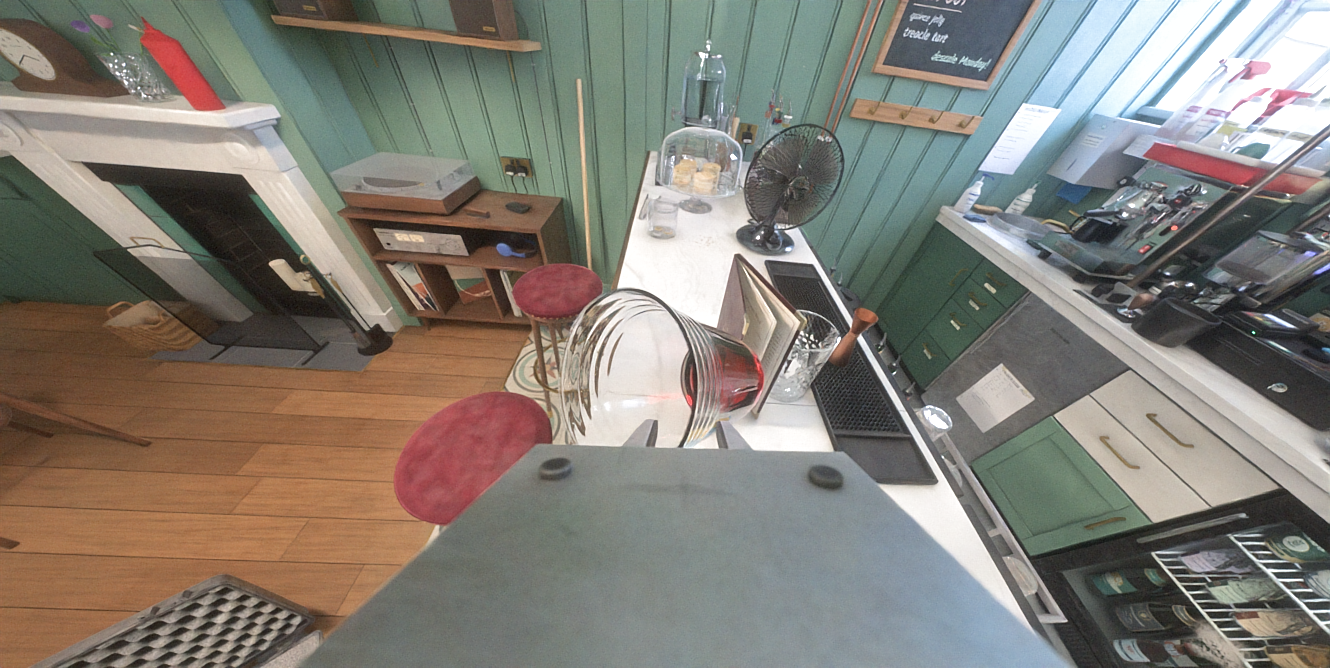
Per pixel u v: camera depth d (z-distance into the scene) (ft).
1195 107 4.171
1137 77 4.632
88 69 3.579
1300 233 2.968
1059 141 5.248
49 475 4.108
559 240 5.847
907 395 3.054
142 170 4.433
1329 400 2.603
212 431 4.726
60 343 5.516
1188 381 3.054
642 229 3.271
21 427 4.184
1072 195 5.508
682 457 0.218
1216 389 2.923
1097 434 3.755
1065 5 4.118
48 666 2.161
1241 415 2.748
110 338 5.692
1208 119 4.050
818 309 2.517
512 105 4.943
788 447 1.670
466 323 6.839
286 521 4.039
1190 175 3.718
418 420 5.182
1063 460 4.059
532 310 3.761
